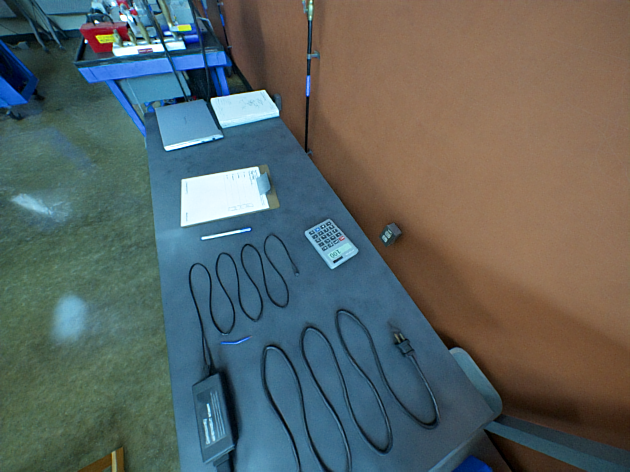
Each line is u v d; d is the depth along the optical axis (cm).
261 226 61.4
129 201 159.1
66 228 144.0
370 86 78.8
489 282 63.5
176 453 87.2
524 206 48.8
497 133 48.5
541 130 41.7
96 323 112.7
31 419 90.7
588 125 36.2
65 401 94.6
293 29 114.3
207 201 65.3
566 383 53.7
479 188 56.5
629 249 36.8
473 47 46.8
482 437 79.3
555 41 36.1
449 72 53.0
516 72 42.0
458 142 57.2
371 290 52.3
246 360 43.1
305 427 37.3
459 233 66.9
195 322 46.7
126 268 130.2
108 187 166.0
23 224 144.4
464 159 57.4
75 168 176.2
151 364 103.7
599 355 45.7
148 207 156.7
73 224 146.0
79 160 181.7
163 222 60.8
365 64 77.1
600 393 47.9
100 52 84.6
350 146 105.0
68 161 180.5
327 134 121.9
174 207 64.0
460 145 57.0
